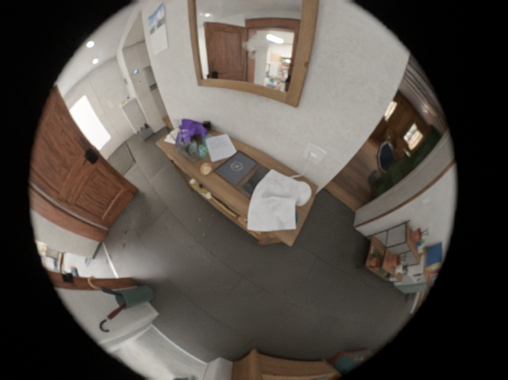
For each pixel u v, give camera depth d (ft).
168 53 1.244
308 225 4.033
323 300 2.468
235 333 2.016
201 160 2.092
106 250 2.891
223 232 3.948
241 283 3.089
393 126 5.209
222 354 1.322
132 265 2.919
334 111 0.933
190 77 1.682
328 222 4.044
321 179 1.773
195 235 3.850
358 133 0.881
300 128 1.414
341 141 1.120
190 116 2.811
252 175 1.861
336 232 3.807
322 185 1.841
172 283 2.886
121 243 3.288
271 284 3.047
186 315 2.275
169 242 3.648
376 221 2.707
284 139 1.731
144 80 3.849
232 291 2.937
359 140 0.922
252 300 2.768
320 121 1.148
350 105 0.745
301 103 1.137
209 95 1.876
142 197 4.491
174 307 2.379
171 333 1.627
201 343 1.591
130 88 3.946
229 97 1.694
